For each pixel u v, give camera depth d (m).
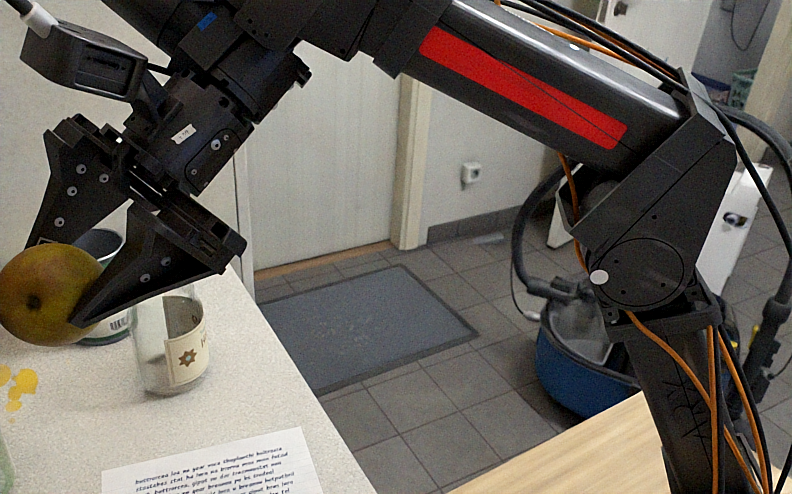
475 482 0.663
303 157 2.293
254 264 2.417
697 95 0.369
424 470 1.714
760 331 1.627
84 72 0.321
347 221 2.529
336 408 1.883
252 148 2.181
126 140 0.375
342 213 2.498
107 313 0.374
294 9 0.351
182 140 0.376
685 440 0.471
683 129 0.342
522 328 2.243
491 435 1.828
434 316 2.263
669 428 0.468
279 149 2.232
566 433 0.726
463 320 2.259
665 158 0.351
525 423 1.873
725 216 2.366
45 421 0.626
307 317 2.221
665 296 0.395
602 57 2.275
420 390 1.963
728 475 0.481
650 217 0.370
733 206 2.273
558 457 0.697
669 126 0.359
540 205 2.897
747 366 1.680
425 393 1.954
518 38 0.351
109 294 0.372
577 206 0.421
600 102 0.358
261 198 2.293
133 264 0.355
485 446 1.794
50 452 0.595
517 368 2.069
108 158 0.416
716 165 0.349
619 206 0.369
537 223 2.877
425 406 1.909
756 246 2.809
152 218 0.338
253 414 0.647
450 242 2.700
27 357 0.698
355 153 2.391
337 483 0.584
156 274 0.384
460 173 2.581
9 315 0.362
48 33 0.314
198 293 0.811
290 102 2.166
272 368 0.704
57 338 0.372
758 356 1.651
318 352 2.074
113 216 0.864
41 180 0.797
